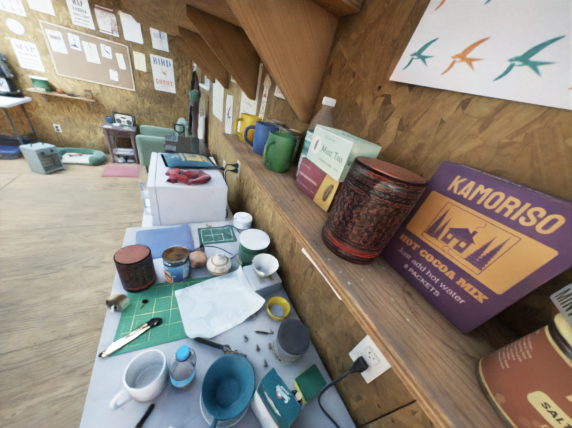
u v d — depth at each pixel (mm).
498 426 158
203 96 2137
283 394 386
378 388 442
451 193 231
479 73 259
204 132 2217
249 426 459
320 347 627
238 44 798
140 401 438
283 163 530
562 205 163
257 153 642
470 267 218
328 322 582
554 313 223
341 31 459
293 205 400
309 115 575
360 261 284
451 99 290
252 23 401
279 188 455
